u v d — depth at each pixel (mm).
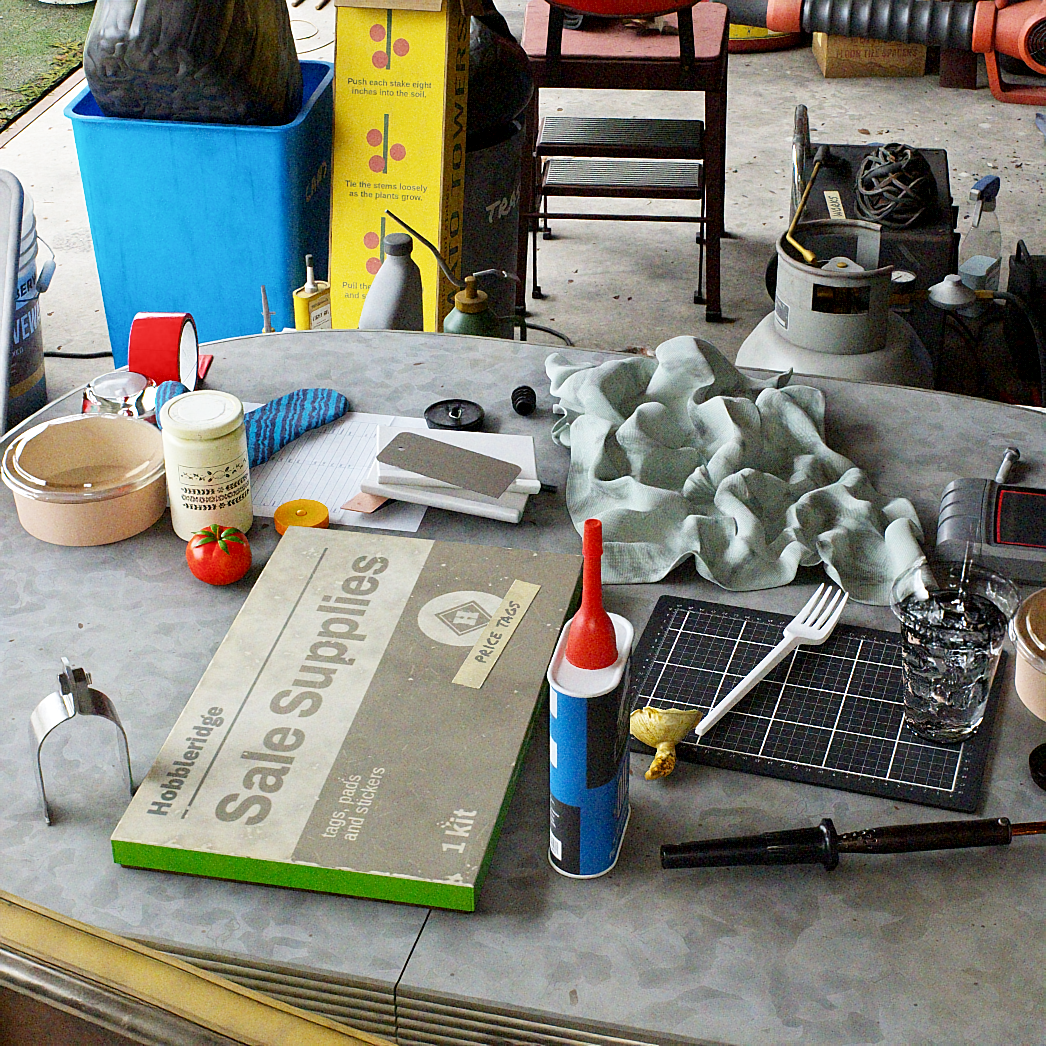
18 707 1746
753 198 4545
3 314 3423
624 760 1572
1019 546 1878
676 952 1497
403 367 2251
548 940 1508
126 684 1772
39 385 3738
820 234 3336
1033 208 4491
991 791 1647
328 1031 1299
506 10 5609
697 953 1496
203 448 1900
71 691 1567
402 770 1624
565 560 1874
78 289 4182
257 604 1818
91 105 3421
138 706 1746
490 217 3649
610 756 1517
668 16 4047
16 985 1346
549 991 1465
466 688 1714
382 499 2000
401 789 1605
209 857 1550
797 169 3547
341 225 3401
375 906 1539
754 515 1925
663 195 4171
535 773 1669
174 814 1582
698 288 4099
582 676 1499
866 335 3221
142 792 1604
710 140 3922
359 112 3357
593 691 1484
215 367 2253
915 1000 1456
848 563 1915
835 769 1666
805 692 1752
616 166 4255
